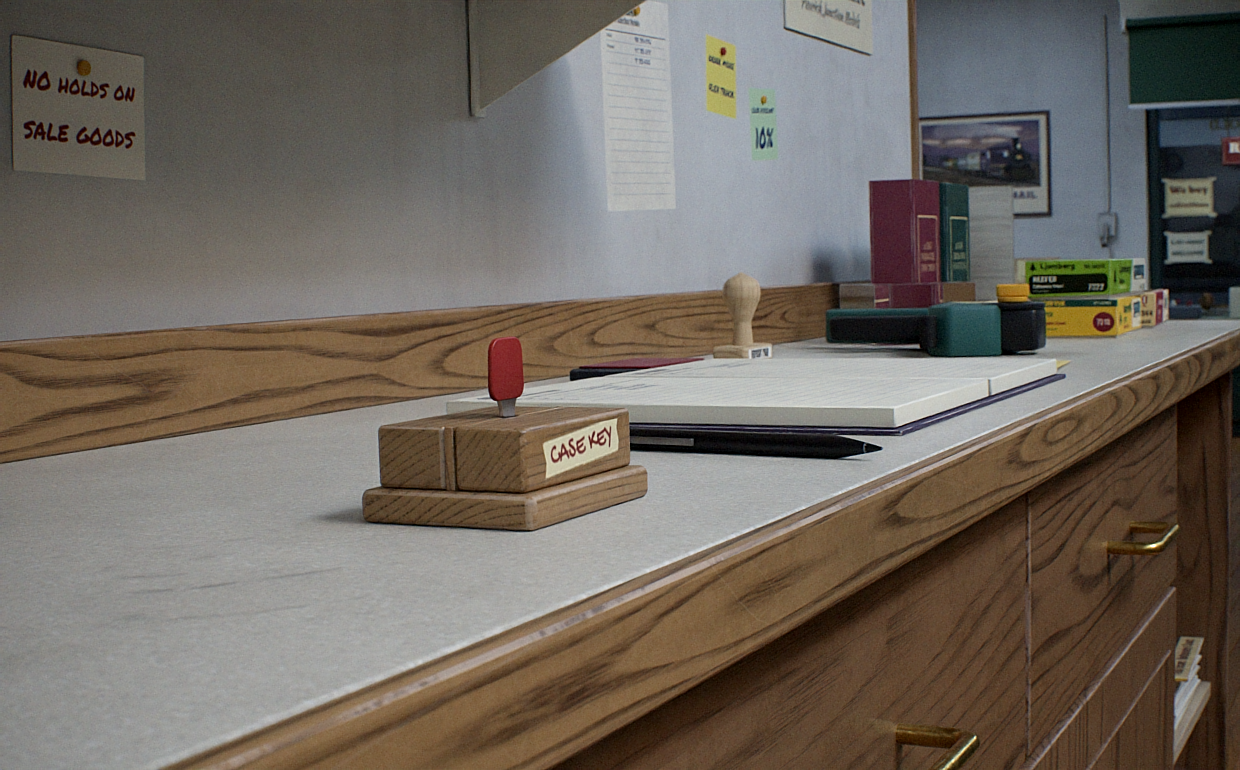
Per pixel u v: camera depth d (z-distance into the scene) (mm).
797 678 626
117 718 332
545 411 624
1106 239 9352
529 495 559
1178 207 9329
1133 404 1144
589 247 1419
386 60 1147
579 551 518
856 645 687
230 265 1004
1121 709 1253
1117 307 1669
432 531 565
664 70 1545
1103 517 1171
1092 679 1184
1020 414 912
